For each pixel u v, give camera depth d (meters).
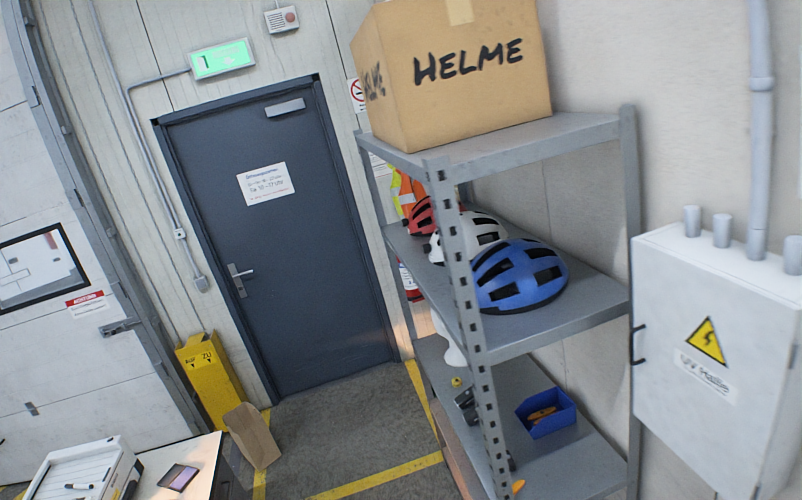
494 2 0.826
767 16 0.438
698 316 0.615
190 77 2.261
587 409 1.329
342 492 2.199
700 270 0.587
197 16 2.172
